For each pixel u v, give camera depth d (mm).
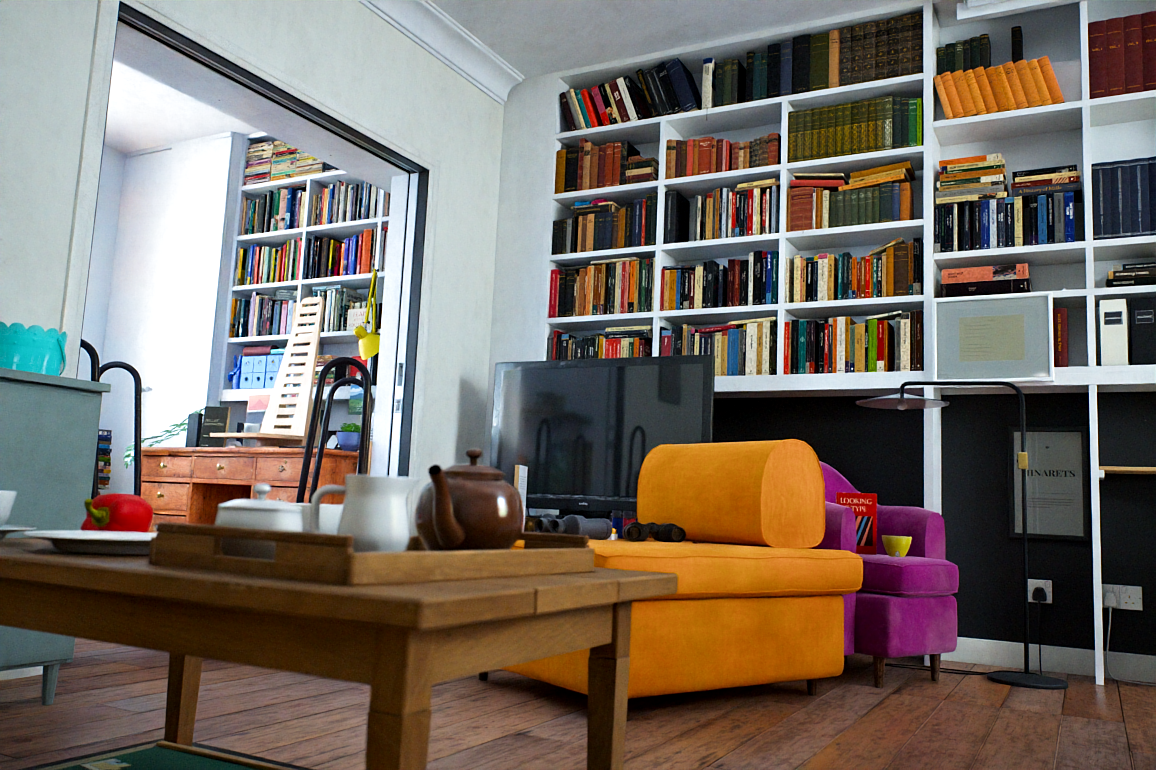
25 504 2257
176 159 5971
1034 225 3700
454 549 1104
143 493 5046
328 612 813
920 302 3871
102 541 1084
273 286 5576
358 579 857
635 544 2690
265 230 5676
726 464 3076
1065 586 3667
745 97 4350
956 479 3901
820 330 4033
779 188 4259
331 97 3822
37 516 2282
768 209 4219
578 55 4646
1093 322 3543
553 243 4722
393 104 4166
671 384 3978
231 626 935
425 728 843
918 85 4025
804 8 4126
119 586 940
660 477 3303
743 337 4190
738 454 3063
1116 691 3248
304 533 891
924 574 3149
